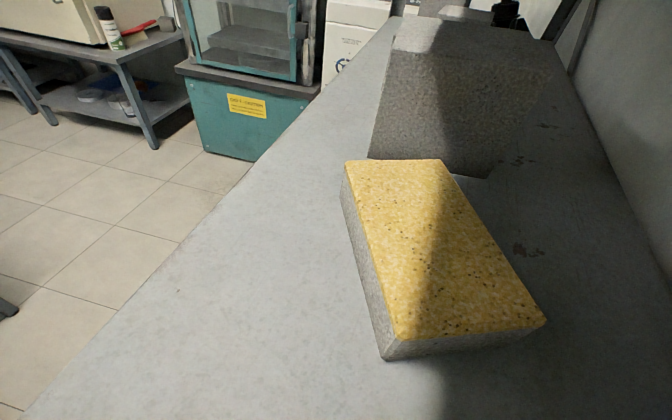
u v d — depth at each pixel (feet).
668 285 1.043
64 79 8.502
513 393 0.769
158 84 7.483
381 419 0.708
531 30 4.149
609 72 1.971
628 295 1.001
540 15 3.969
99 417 0.669
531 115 1.848
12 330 3.947
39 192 5.622
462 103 1.138
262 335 0.819
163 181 6.084
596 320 0.929
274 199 1.179
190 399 0.706
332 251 1.030
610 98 1.865
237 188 1.205
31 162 6.159
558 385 0.790
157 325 0.815
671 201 1.227
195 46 5.073
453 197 0.974
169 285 0.898
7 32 5.563
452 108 1.159
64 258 4.726
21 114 7.279
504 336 0.754
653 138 1.429
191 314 0.843
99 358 0.750
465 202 0.962
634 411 0.762
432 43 1.109
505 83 1.058
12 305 4.006
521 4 4.841
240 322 0.839
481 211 1.225
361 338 0.835
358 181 0.991
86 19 5.013
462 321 0.684
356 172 1.023
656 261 1.114
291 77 5.034
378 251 0.805
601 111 1.911
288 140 1.462
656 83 1.530
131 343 0.779
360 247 0.934
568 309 0.947
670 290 1.029
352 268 0.989
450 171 1.373
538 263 1.064
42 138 6.717
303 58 4.809
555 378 0.802
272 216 1.118
